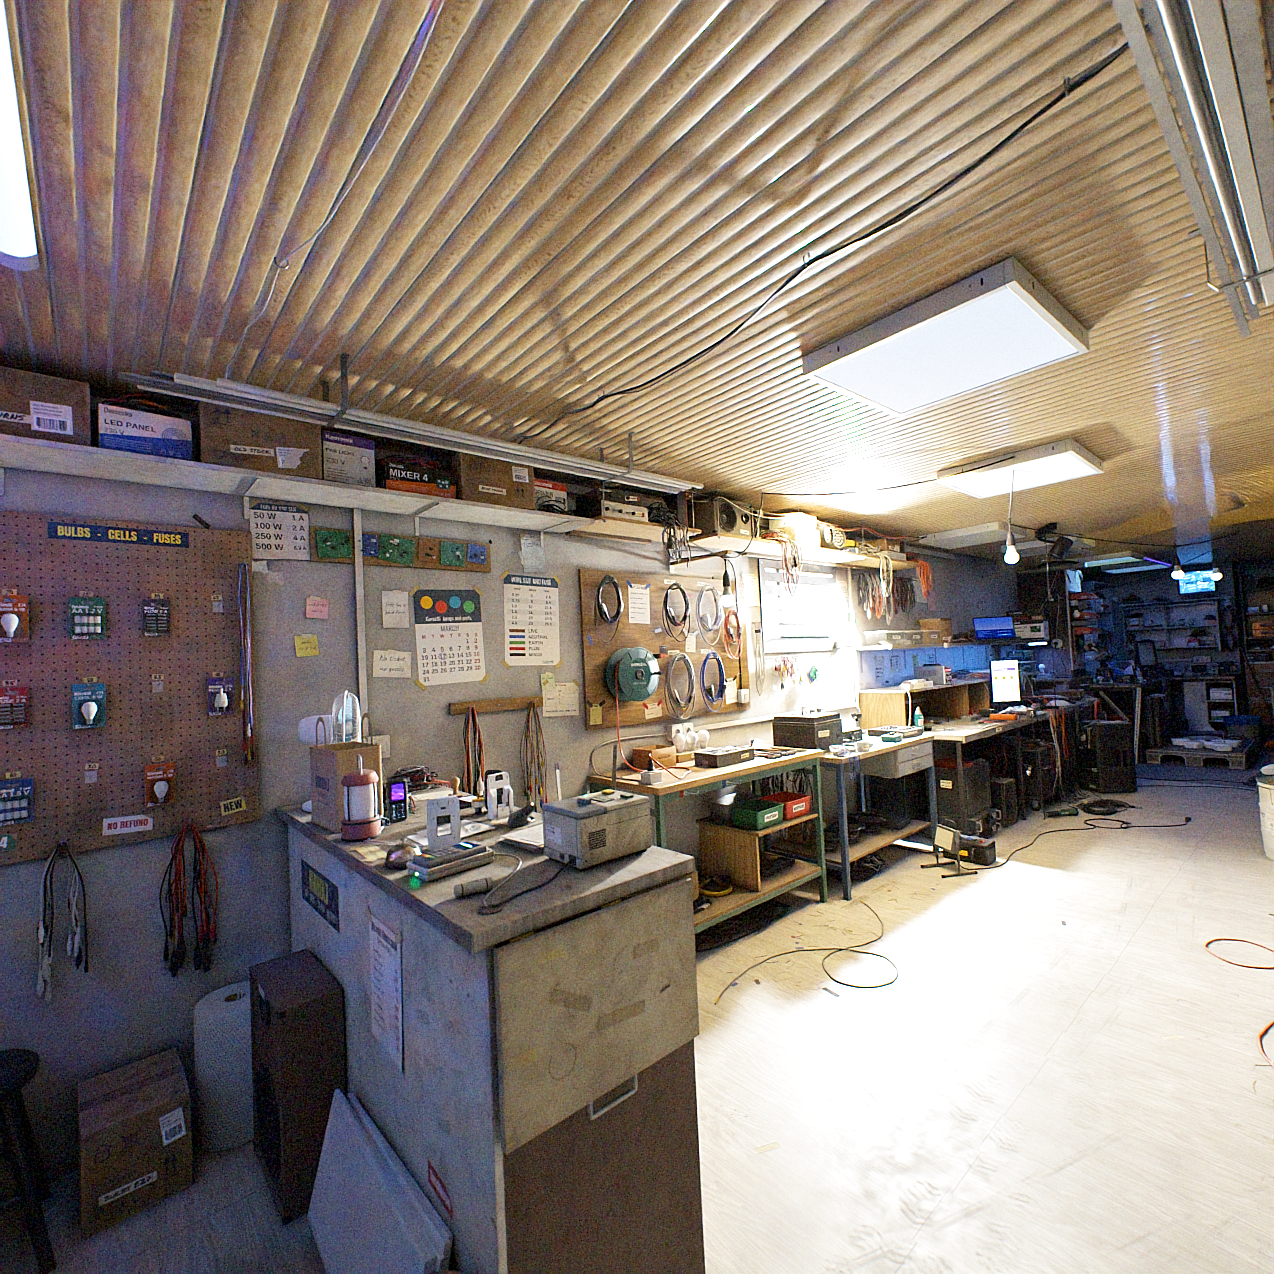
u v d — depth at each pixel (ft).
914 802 15.400
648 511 10.439
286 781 7.311
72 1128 5.962
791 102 3.445
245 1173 5.822
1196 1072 6.560
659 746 11.007
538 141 3.613
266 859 7.134
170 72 3.114
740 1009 8.140
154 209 4.010
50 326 5.238
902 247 4.739
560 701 9.874
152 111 3.308
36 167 3.651
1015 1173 5.416
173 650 6.626
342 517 7.889
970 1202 5.155
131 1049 6.275
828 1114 6.214
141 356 5.776
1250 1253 4.620
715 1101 6.472
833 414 7.985
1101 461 10.548
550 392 6.936
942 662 19.051
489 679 9.098
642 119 3.501
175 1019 6.516
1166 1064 6.705
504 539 9.392
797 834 13.013
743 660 12.808
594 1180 3.973
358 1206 4.573
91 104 3.252
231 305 5.061
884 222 4.455
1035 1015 7.700
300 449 6.795
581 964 3.869
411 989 4.449
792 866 11.607
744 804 11.233
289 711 7.374
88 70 3.071
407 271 4.728
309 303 5.077
